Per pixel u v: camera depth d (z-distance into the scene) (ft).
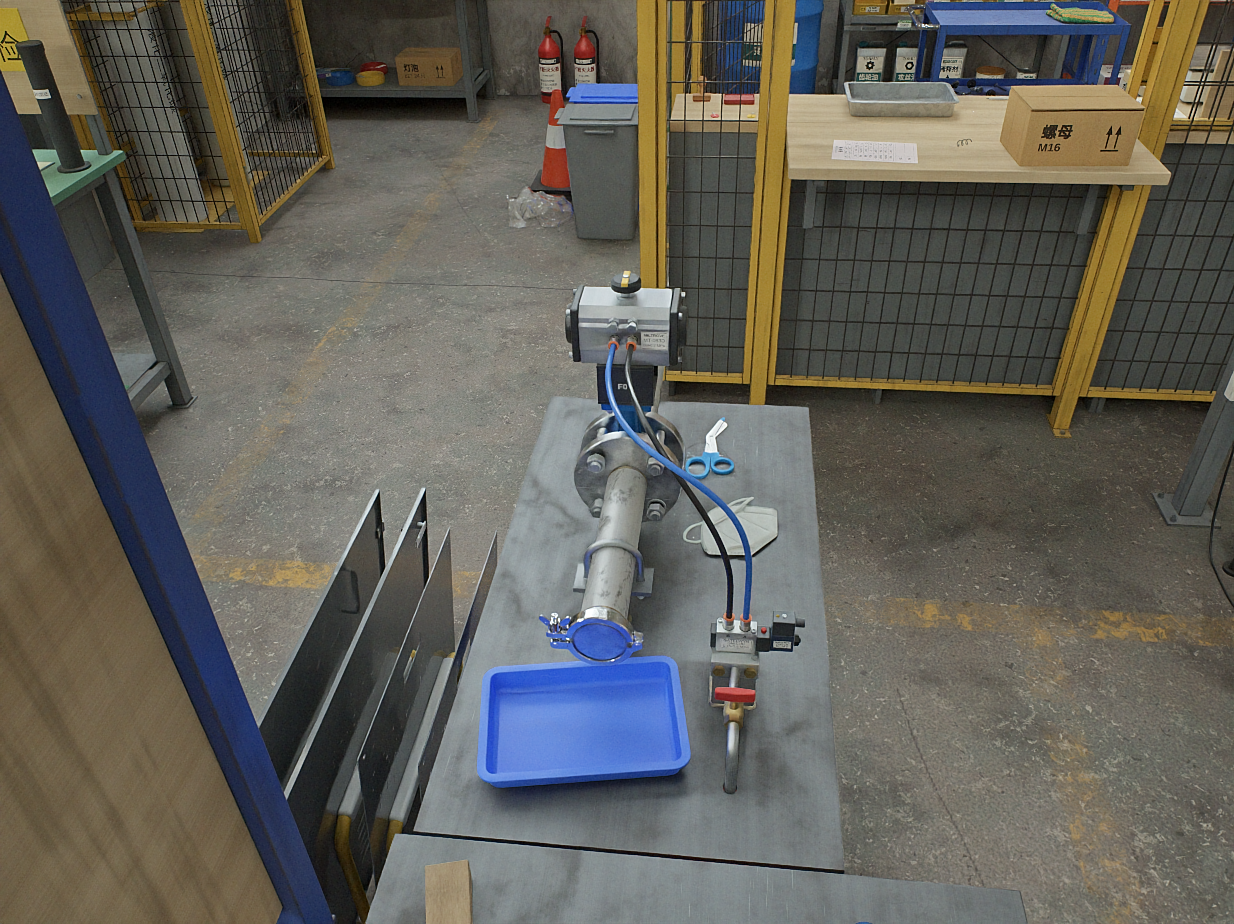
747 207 9.227
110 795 2.057
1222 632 7.647
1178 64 7.769
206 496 9.398
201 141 15.769
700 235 9.177
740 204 9.217
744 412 5.991
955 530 8.715
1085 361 9.427
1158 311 9.380
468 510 9.122
